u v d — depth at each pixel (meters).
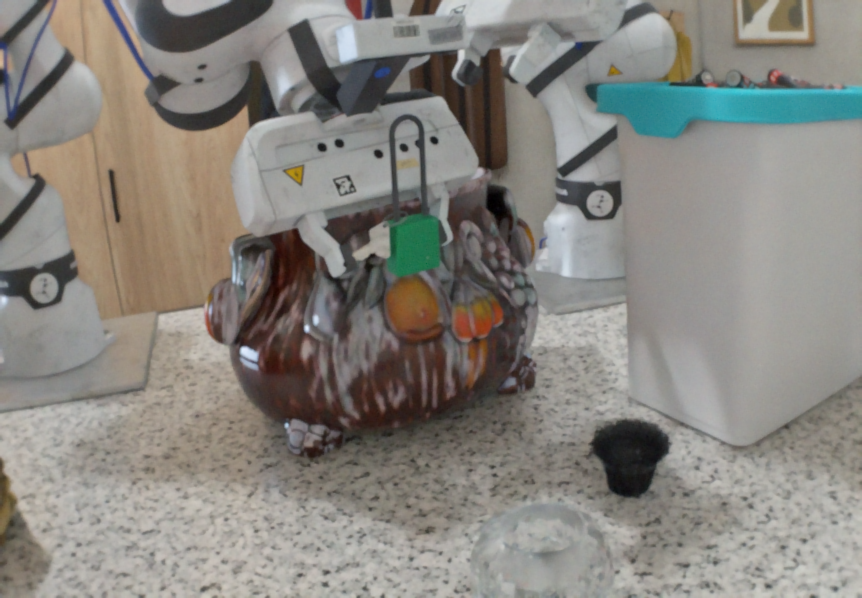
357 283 0.613
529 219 2.971
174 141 1.909
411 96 0.603
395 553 0.499
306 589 0.463
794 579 0.421
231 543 0.516
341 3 0.560
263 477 0.608
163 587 0.463
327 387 0.609
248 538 0.522
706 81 0.591
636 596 0.432
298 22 0.528
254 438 0.678
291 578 0.475
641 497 0.540
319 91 0.538
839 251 0.584
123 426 0.712
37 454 0.653
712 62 2.944
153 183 1.923
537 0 0.537
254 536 0.524
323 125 0.537
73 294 0.857
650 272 0.629
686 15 2.929
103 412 0.746
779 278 0.538
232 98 0.617
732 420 0.586
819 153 0.527
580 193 1.025
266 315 0.632
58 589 0.453
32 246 0.796
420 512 0.548
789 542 0.459
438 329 0.615
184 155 1.929
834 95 0.509
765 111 0.476
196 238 2.006
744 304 0.547
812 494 0.509
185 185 1.954
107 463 0.636
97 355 0.887
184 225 1.984
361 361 0.606
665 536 0.489
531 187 2.934
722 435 0.600
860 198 0.584
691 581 0.438
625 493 0.539
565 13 0.507
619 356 0.805
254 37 0.543
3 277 0.794
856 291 0.625
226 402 0.759
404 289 0.608
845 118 0.521
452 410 0.673
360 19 2.459
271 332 0.620
